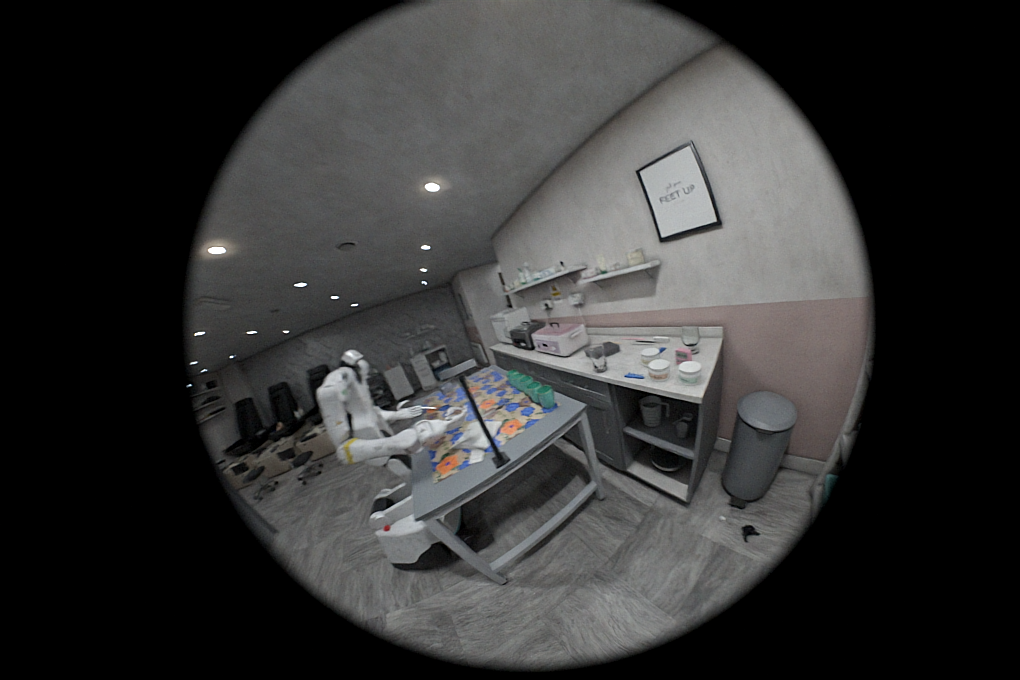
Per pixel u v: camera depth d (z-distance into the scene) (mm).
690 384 598
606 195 1090
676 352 748
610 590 458
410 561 644
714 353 706
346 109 350
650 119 664
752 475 507
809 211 313
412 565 645
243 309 959
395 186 913
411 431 670
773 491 466
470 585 587
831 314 331
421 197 1137
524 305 2477
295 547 562
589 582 525
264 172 326
